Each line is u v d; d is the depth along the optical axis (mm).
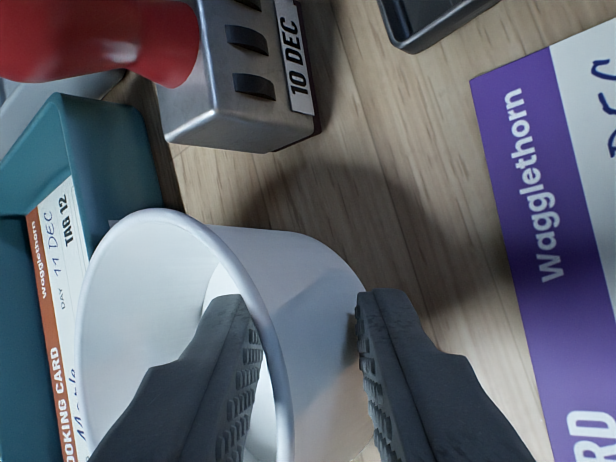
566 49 96
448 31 110
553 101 97
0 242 256
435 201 117
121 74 205
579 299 96
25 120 221
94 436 140
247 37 118
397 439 61
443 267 116
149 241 136
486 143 106
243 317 97
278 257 115
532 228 101
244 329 92
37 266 252
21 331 249
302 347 100
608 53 91
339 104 135
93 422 142
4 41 83
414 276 121
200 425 63
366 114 129
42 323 256
